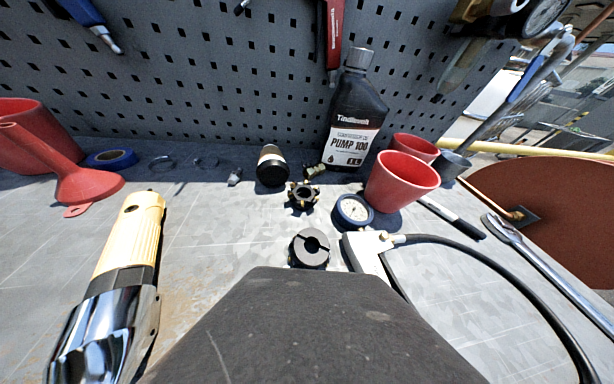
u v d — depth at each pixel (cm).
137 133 32.7
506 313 18.5
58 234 17.6
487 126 36.6
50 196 20.9
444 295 18.9
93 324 9.7
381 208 26.8
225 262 18.0
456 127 82.0
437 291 19.2
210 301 15.2
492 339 16.3
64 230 18.0
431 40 27.1
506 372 14.6
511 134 490.5
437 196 34.3
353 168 34.4
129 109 29.1
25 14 19.3
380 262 19.4
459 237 26.3
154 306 13.5
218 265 17.7
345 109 24.5
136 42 22.6
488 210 33.4
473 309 18.2
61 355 8.6
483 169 44.8
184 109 30.4
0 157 19.6
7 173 22.5
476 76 32.8
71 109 27.8
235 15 20.9
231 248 19.3
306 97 33.4
